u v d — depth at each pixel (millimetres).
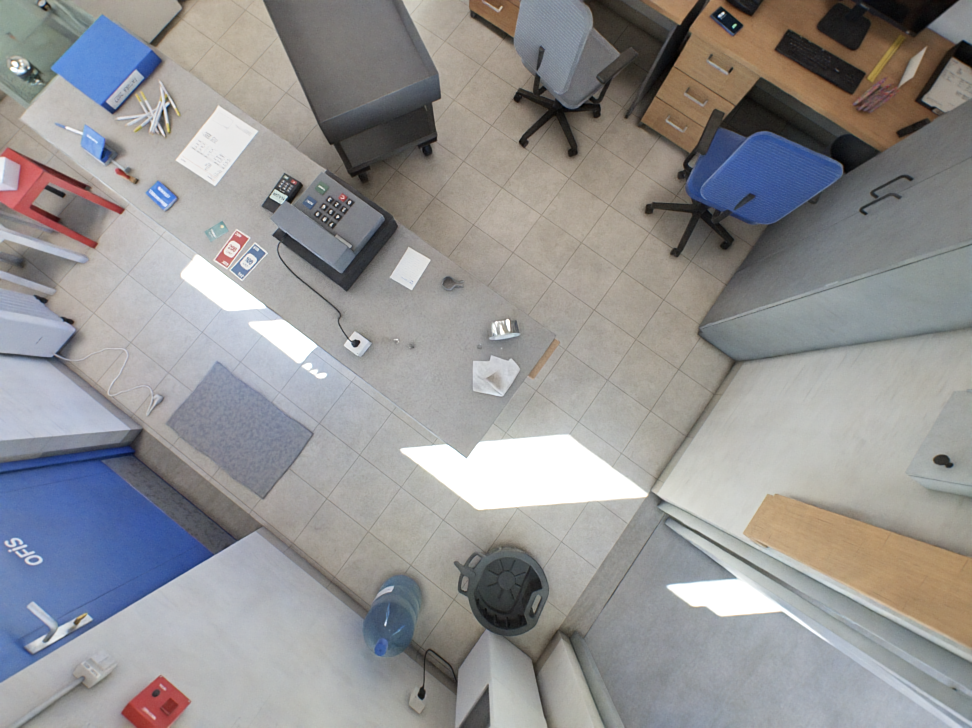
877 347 1567
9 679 1059
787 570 1394
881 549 1039
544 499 2354
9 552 1475
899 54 1884
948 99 1851
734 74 1992
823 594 1242
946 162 1366
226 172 1594
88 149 1565
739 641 2257
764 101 2628
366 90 1920
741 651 2251
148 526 1992
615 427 2404
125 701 1180
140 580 1714
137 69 1602
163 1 2601
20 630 1294
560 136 2635
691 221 2445
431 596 2290
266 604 1843
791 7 1916
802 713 2212
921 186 1401
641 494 2356
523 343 1508
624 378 2440
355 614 2185
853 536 1117
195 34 2732
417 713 1861
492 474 2372
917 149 1570
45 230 2524
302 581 2139
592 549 2319
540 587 2163
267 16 2748
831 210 1868
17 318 2101
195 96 1635
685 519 2046
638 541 2324
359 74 1930
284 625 1805
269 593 1913
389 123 2415
